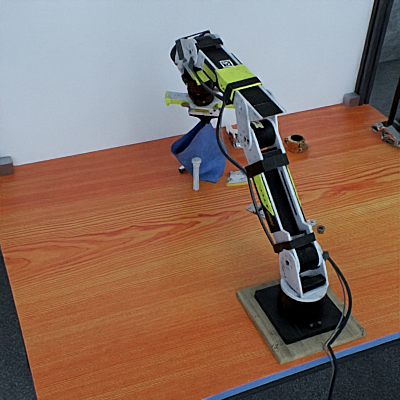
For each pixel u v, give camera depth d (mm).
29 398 2050
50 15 1508
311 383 2127
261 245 1468
